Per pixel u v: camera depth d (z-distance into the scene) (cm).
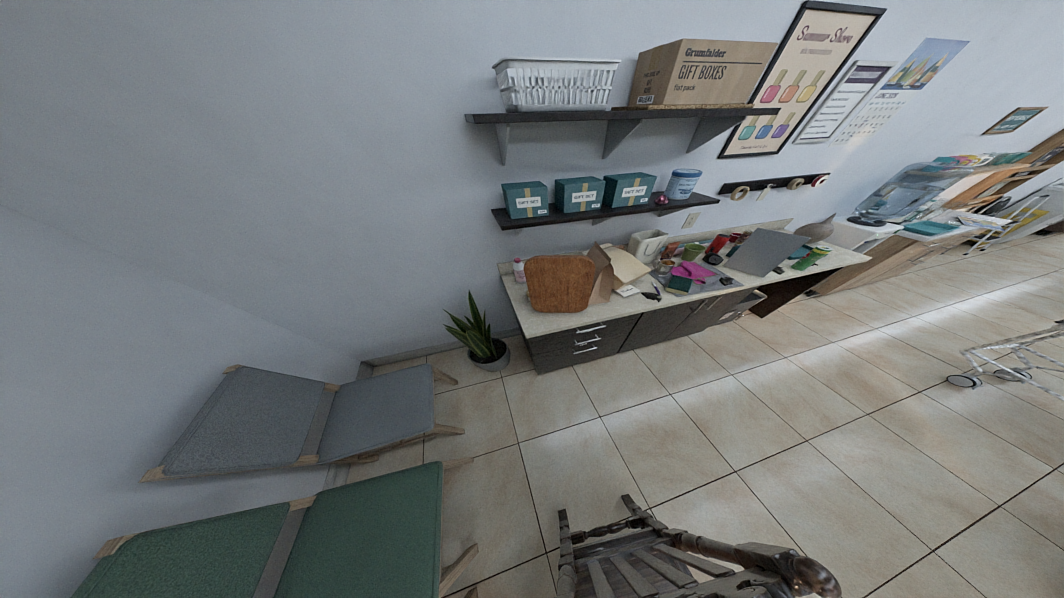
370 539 74.4
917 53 91.2
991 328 194.1
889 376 161.2
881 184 162.1
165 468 58.8
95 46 44.8
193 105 53.7
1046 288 234.7
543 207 85.2
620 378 163.4
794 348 181.3
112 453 60.6
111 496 58.4
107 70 47.2
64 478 53.7
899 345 181.9
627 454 127.2
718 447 129.1
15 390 52.0
